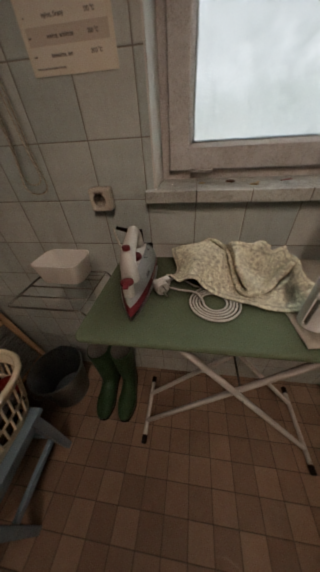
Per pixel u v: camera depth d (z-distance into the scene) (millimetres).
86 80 437
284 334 370
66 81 442
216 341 365
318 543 694
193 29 466
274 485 814
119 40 393
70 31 393
